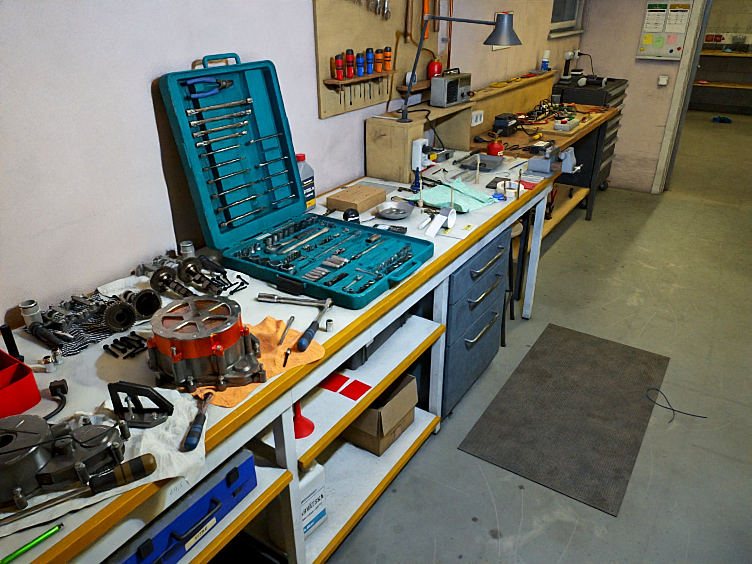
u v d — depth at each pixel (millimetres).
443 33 3012
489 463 2253
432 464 2250
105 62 1524
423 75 2912
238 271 1766
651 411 2521
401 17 2616
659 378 2736
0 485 939
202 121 1729
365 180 2633
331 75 2299
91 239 1615
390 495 2112
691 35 4626
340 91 2283
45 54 1394
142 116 1655
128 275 1747
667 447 2326
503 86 3619
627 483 2152
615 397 2610
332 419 1666
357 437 2168
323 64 2241
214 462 1205
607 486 2139
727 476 2185
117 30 1530
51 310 1503
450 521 2006
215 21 1786
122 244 1703
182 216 1865
